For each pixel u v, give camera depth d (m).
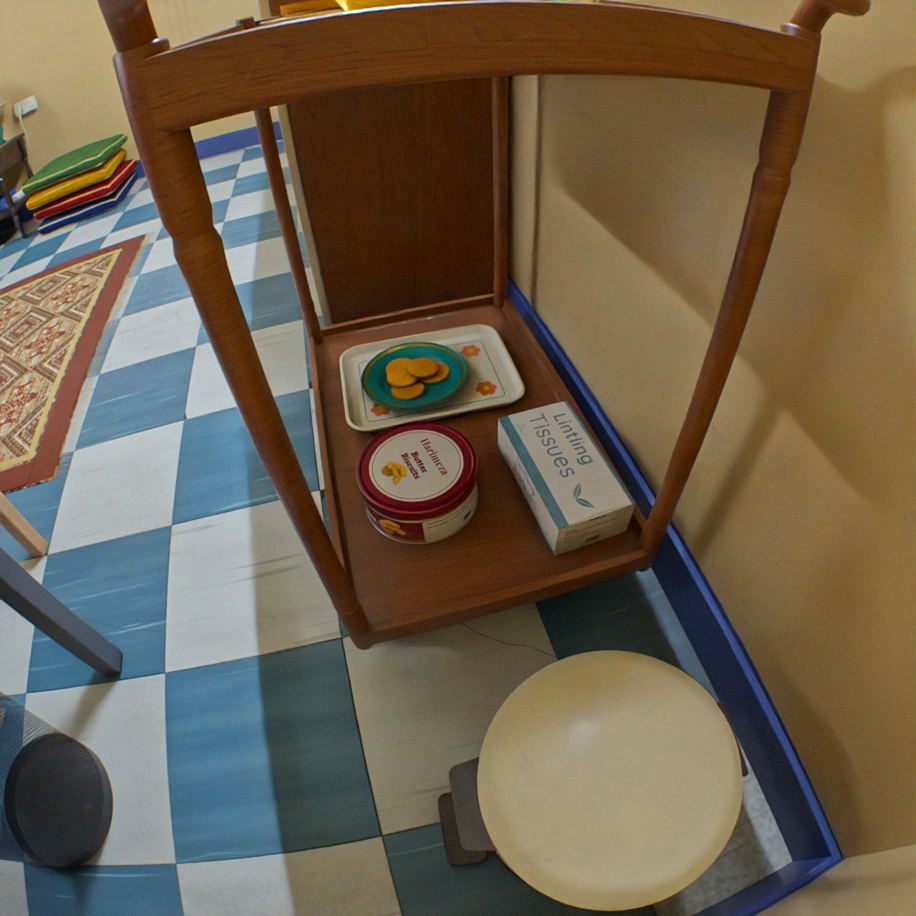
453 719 0.699
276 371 1.217
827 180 0.346
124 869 0.531
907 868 0.285
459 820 0.361
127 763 0.639
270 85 0.209
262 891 0.536
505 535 0.749
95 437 1.103
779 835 0.549
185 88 0.196
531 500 0.753
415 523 0.707
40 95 1.979
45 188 2.065
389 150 0.939
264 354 1.266
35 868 0.501
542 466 0.740
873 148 0.289
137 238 1.886
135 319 1.443
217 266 0.276
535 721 0.392
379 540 0.751
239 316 0.307
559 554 0.725
